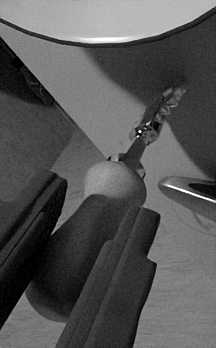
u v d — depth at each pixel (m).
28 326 0.835
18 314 0.888
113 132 0.277
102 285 0.116
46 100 1.216
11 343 0.829
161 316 0.643
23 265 0.136
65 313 0.144
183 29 0.158
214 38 0.206
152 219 0.142
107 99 0.259
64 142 1.457
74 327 0.105
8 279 0.113
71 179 1.224
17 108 1.345
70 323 0.106
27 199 0.135
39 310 0.148
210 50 0.211
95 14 0.179
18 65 1.230
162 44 0.219
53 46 0.245
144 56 0.228
